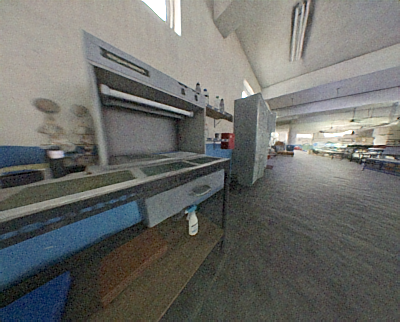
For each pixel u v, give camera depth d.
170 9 0.843
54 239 0.448
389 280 0.506
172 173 0.294
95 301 0.344
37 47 0.358
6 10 0.302
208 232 0.670
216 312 0.434
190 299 0.476
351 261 0.609
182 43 0.861
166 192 0.282
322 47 1.751
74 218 0.150
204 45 1.071
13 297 0.337
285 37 1.618
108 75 0.300
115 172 0.293
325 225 0.912
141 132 0.674
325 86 2.365
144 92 0.417
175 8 0.839
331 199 1.352
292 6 1.215
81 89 0.465
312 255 0.661
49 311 0.283
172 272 0.444
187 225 0.731
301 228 0.893
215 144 1.477
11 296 0.339
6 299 0.331
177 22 0.843
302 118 6.548
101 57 0.264
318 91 3.304
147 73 0.360
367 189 1.619
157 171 0.308
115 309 0.328
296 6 1.191
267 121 2.300
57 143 0.317
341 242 0.740
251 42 1.735
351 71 1.981
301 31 1.498
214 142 1.441
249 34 1.597
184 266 0.470
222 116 1.247
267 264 0.624
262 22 1.416
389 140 8.322
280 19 1.366
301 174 2.544
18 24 0.322
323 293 0.478
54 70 0.397
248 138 1.705
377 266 0.572
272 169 3.096
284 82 2.841
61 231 0.464
